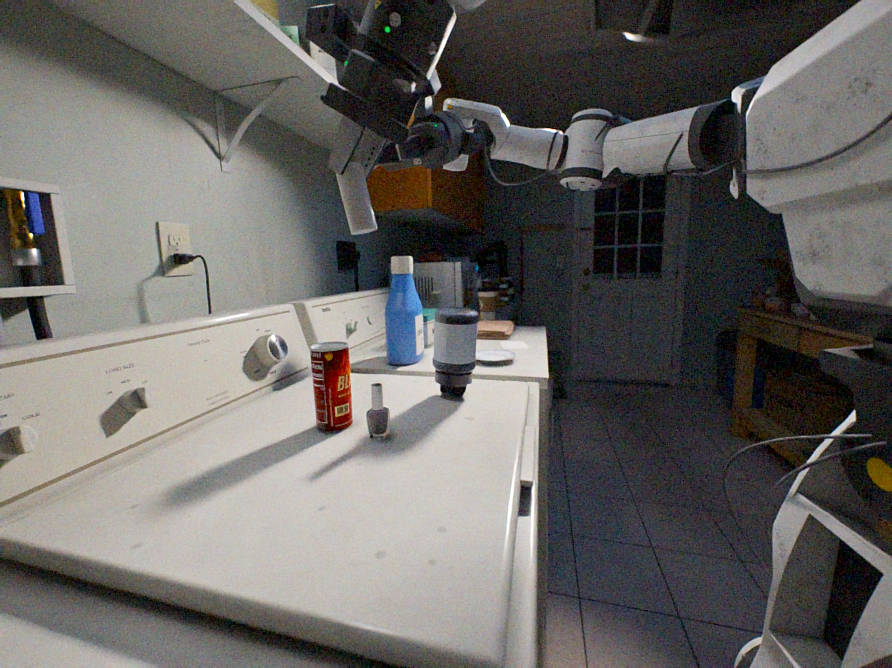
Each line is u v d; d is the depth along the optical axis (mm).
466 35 1814
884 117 269
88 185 656
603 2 256
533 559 317
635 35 254
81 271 647
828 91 310
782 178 373
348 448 472
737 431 2417
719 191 3112
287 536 319
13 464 406
